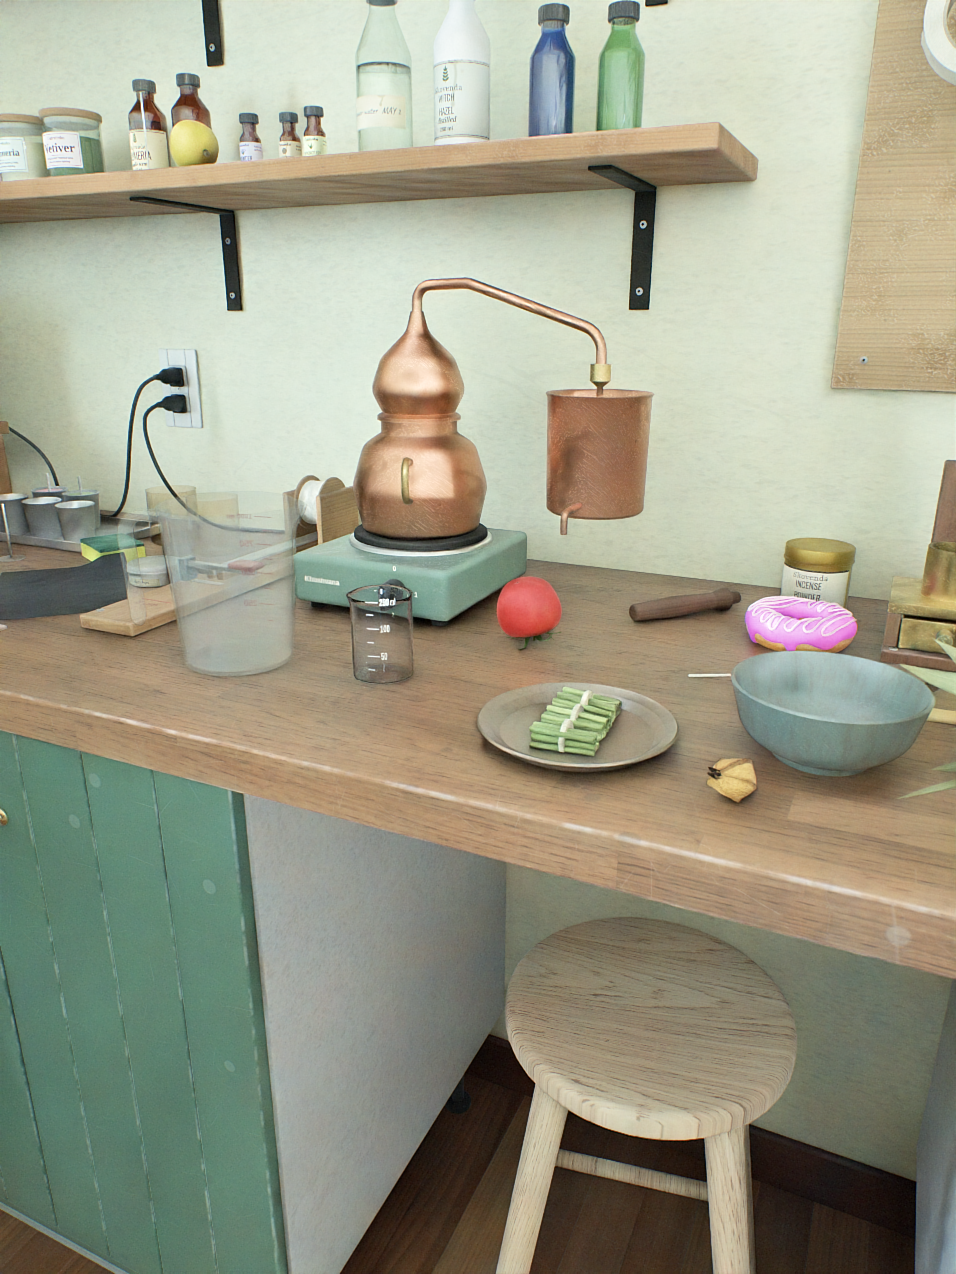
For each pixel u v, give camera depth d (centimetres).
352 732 69.8
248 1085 85.9
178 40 120.5
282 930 84.8
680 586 108.6
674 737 65.6
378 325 120.5
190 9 118.4
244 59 117.3
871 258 92.7
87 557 120.1
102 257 136.4
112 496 150.1
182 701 75.4
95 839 84.6
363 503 98.7
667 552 113.1
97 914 88.0
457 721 71.8
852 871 52.3
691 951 98.1
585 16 99.1
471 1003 133.0
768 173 96.2
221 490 140.1
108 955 89.2
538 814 58.3
